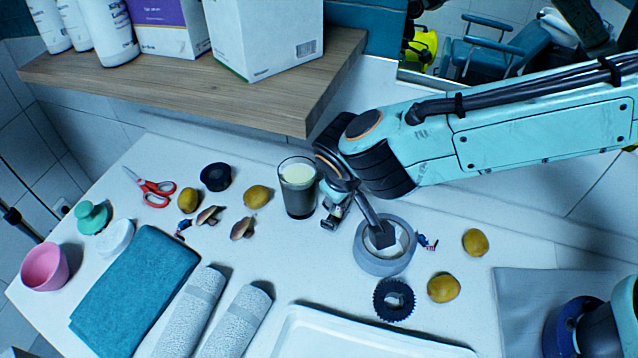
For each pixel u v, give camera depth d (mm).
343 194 351
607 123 121
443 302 452
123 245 525
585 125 128
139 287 462
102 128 899
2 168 876
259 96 278
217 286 456
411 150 178
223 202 618
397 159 188
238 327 399
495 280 484
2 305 915
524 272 491
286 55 301
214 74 311
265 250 543
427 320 453
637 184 383
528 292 463
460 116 155
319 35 314
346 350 421
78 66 358
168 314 453
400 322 453
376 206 613
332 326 433
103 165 1133
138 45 356
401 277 507
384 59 427
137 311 431
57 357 1058
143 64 341
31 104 946
